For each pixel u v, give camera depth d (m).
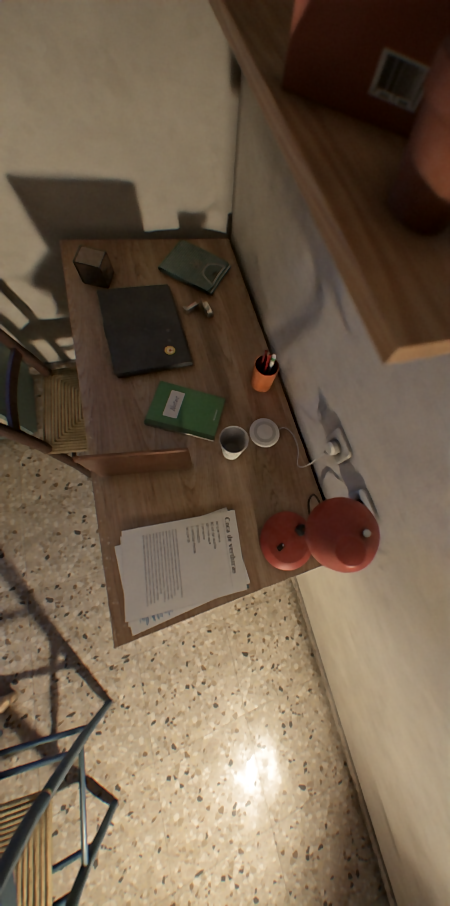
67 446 1.005
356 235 0.233
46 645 1.144
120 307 0.867
